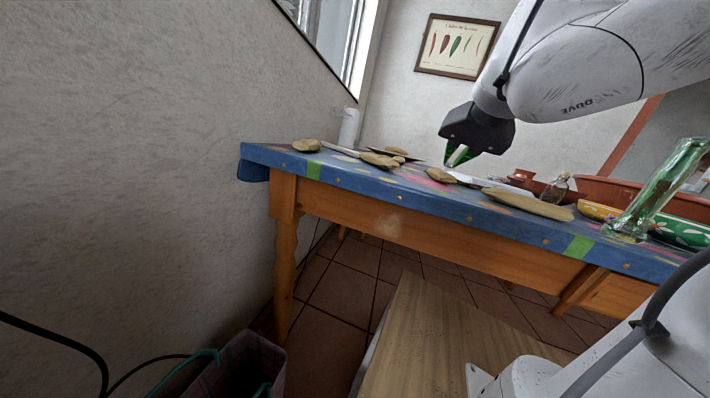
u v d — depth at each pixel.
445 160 0.344
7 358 0.136
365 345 0.674
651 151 1.709
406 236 0.321
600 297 0.244
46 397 0.166
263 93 0.365
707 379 0.064
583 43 0.091
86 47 0.142
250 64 0.315
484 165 1.249
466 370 0.199
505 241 0.276
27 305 0.146
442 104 1.198
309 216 0.845
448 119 0.254
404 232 0.320
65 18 0.125
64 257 0.165
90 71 0.150
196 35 0.223
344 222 0.348
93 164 0.170
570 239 0.208
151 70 0.192
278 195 0.357
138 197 0.216
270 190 0.359
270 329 0.648
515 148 1.163
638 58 0.080
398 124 1.318
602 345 0.108
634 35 0.076
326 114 0.698
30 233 0.140
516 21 0.130
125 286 0.225
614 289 0.235
